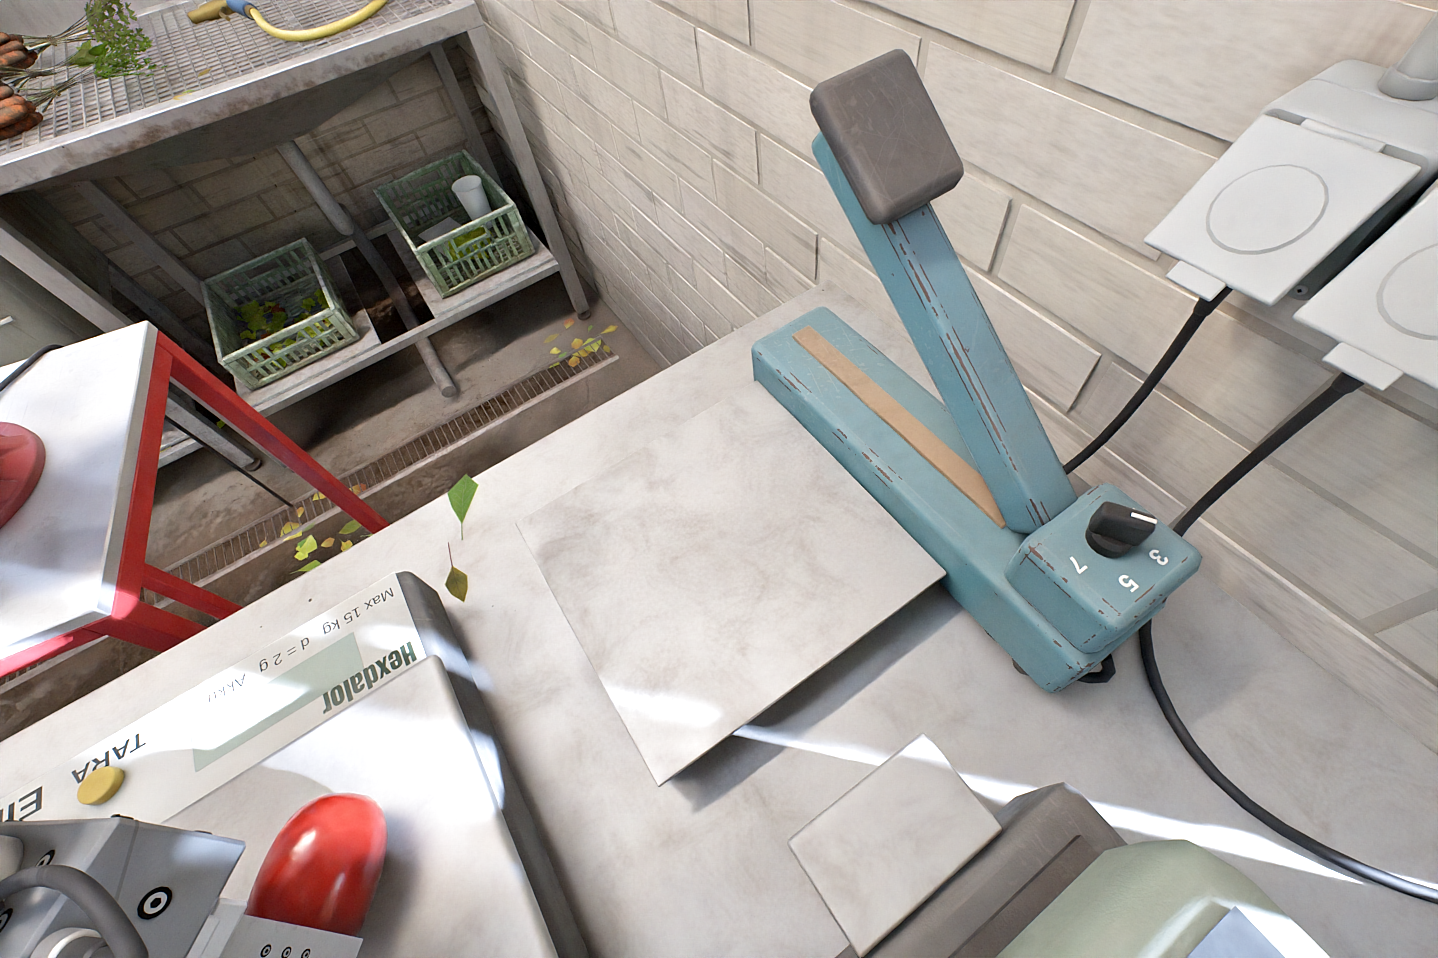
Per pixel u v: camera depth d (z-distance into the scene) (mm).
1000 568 369
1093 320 488
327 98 1305
